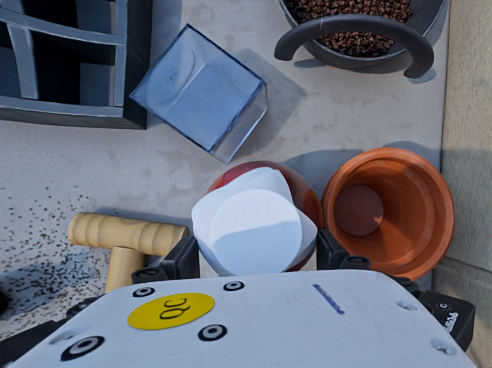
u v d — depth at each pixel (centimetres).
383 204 34.0
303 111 33.9
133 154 31.5
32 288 30.2
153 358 5.9
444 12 36.3
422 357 6.2
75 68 29.8
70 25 29.6
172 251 14.3
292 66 33.8
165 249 29.1
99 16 30.8
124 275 28.5
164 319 7.3
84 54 28.6
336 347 6.3
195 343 6.3
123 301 8.6
